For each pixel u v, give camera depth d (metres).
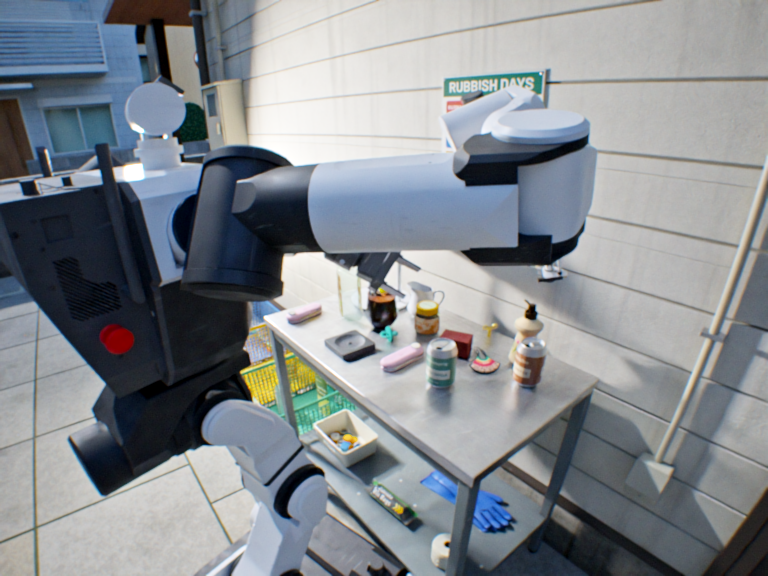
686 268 0.747
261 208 0.355
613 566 1.077
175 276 0.454
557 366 0.992
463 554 0.823
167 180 0.444
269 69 1.803
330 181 0.340
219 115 2.077
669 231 0.761
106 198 0.381
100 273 0.425
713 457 0.786
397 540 1.118
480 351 1.045
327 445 1.444
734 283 0.668
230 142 2.143
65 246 0.390
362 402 0.928
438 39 1.045
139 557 1.249
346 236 0.348
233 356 0.652
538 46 0.844
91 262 0.415
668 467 0.855
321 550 1.120
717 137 0.643
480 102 0.540
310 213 0.344
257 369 1.803
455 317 1.256
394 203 0.323
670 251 0.763
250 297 0.394
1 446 1.705
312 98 1.599
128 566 1.216
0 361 2.393
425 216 0.320
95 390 2.130
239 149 0.374
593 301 0.930
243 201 0.363
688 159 0.697
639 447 0.923
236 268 0.356
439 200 0.313
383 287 0.959
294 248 0.381
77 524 1.354
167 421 0.572
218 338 0.563
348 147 1.507
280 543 0.886
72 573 1.180
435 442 0.774
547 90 0.863
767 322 0.657
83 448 0.521
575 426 0.991
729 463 0.762
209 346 0.556
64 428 1.838
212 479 1.583
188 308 0.501
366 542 1.143
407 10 1.092
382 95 1.283
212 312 0.534
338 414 1.544
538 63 0.858
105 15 3.079
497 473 1.382
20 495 1.458
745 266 0.664
